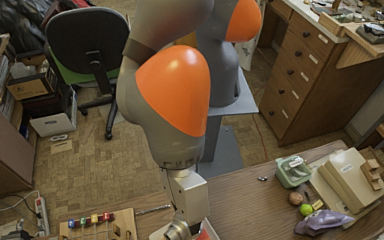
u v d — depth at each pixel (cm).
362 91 135.4
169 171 40.4
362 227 64.7
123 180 146.8
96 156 158.1
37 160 155.0
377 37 79.0
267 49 243.0
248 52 173.0
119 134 170.3
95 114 182.9
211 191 73.6
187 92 32.6
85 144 164.4
